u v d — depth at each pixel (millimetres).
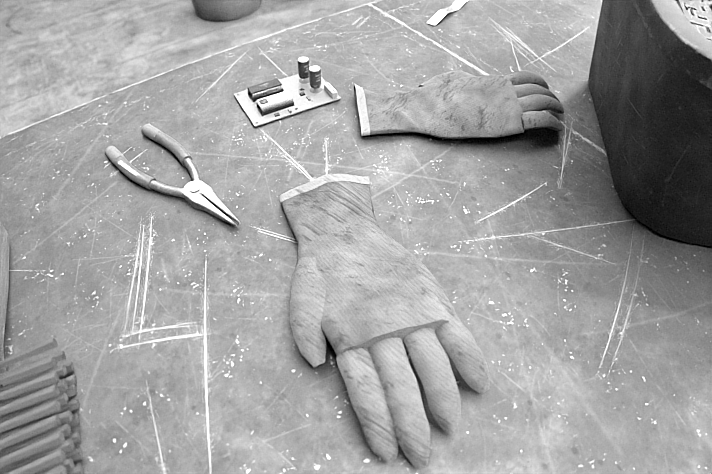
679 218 369
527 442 285
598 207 419
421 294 320
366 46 596
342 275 341
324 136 477
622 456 278
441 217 408
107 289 355
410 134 481
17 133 482
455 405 282
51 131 483
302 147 465
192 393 304
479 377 296
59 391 294
